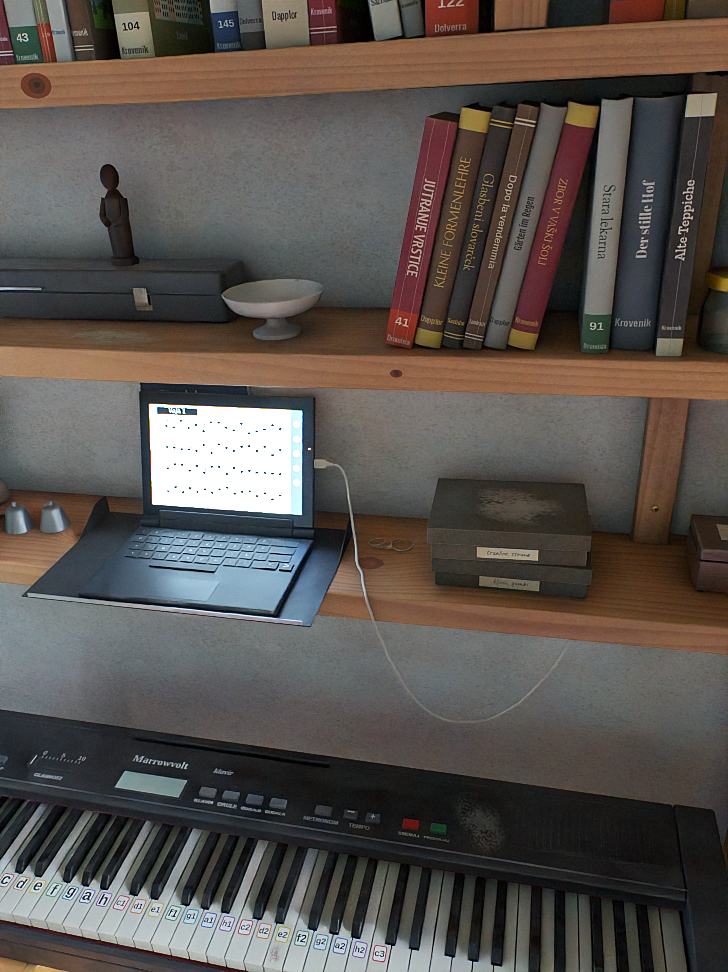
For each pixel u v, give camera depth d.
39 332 0.952
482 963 0.894
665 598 0.913
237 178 0.959
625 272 0.749
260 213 0.972
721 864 0.951
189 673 1.358
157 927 0.954
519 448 1.035
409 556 1.022
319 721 1.340
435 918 0.945
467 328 0.798
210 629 1.301
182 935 0.940
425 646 1.217
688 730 1.177
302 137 0.921
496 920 0.926
